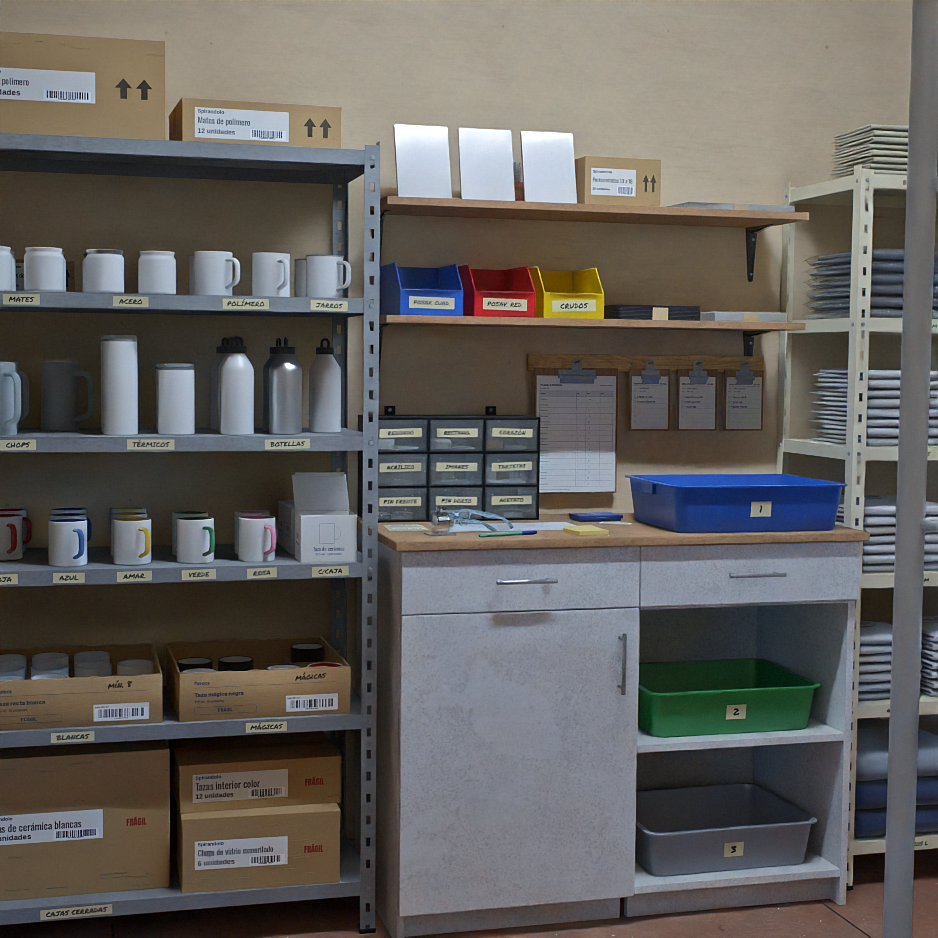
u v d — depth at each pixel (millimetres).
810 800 3768
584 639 3392
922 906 3630
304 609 3756
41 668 3404
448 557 3296
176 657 3642
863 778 3729
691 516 3454
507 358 3844
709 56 3925
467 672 3326
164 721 3297
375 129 3714
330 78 3676
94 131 3175
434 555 3287
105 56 3170
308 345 3710
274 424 3358
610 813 3439
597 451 3895
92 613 3624
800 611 3810
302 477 3470
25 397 3345
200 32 3589
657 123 3901
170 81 3579
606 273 3896
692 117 3925
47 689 3215
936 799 3780
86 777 3291
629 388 3909
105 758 3299
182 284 3621
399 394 3778
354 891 3408
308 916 3521
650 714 3541
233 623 3713
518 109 3803
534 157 3633
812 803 3758
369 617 3609
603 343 3908
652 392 3924
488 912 3450
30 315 3536
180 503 3658
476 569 3314
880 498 3951
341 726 3372
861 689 3736
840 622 3615
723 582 3469
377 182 3300
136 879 3338
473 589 3316
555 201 3627
